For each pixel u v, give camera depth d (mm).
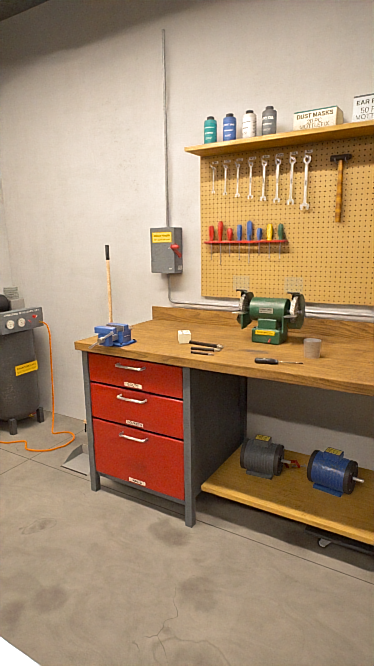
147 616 1646
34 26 2947
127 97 2677
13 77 3140
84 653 1502
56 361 3503
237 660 1468
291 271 2335
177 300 2778
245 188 2378
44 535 2112
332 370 1704
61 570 1884
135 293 2945
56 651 1511
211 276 2594
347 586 1772
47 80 2981
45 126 3072
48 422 3441
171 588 1777
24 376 3205
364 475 2258
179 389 2023
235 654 1489
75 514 2271
